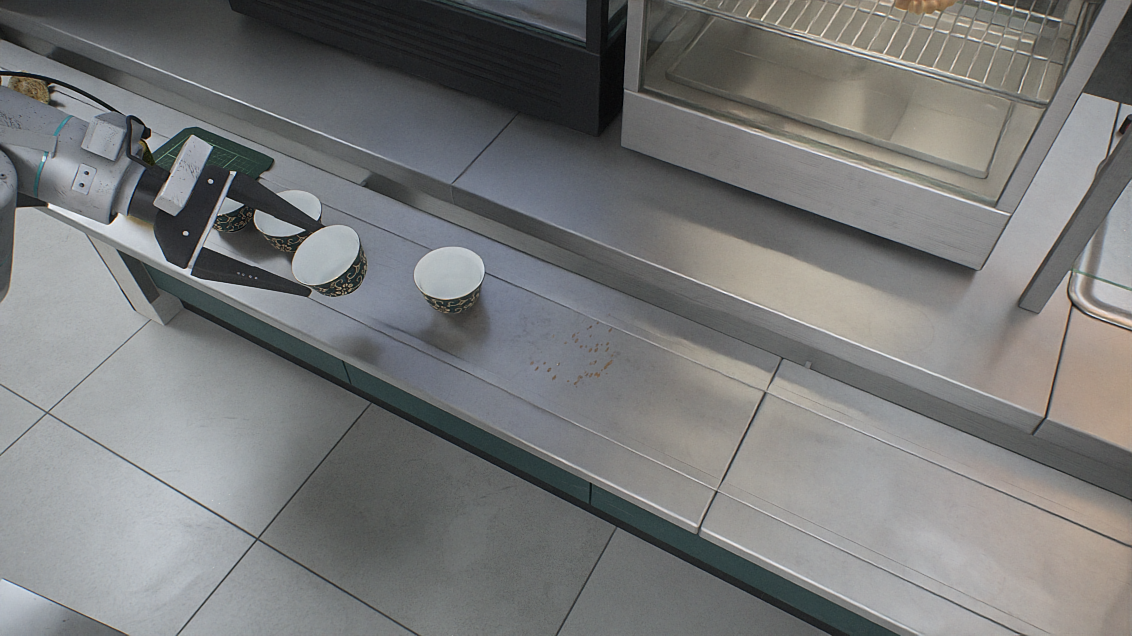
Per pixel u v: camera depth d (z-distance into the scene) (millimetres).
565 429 977
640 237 1094
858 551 878
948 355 972
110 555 1773
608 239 1092
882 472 939
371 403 2010
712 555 1591
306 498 1853
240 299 1104
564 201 1138
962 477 935
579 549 1775
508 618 1684
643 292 1132
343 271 1042
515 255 1151
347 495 1857
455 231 1181
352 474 1890
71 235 2369
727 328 1097
